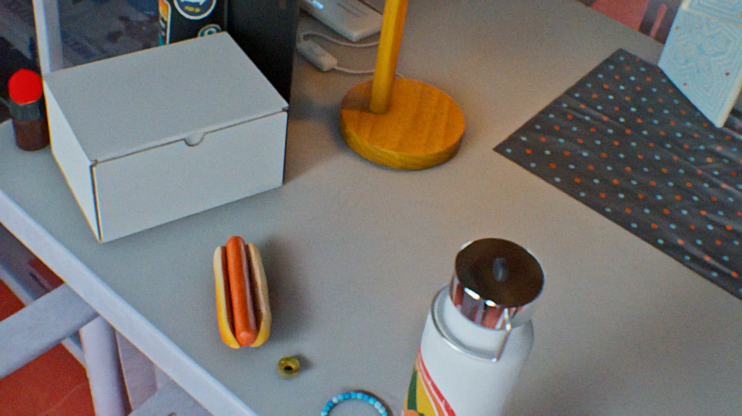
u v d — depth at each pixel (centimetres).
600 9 287.9
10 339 86.5
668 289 92.8
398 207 96.9
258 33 101.4
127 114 85.7
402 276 89.4
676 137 113.7
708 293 93.1
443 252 92.7
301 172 99.1
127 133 83.6
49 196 91.2
